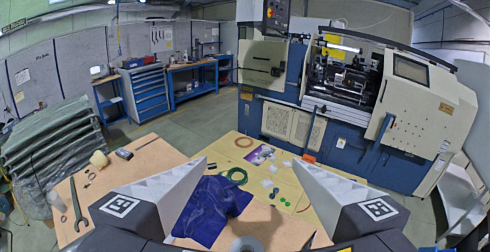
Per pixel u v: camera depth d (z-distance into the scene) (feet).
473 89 2.193
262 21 3.275
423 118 3.166
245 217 1.638
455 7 7.622
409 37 8.667
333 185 0.338
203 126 8.979
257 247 1.218
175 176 0.383
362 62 5.772
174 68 9.468
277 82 6.003
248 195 1.890
